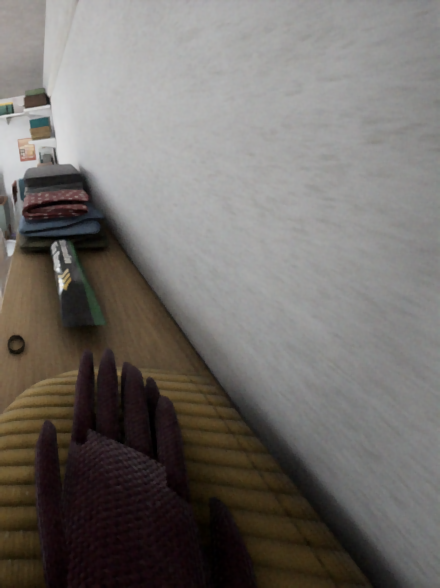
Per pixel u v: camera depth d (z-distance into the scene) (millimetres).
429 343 82
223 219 172
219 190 172
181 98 201
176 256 249
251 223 148
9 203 3980
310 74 105
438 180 75
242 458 137
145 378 189
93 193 667
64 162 1509
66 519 108
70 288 286
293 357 133
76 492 115
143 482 115
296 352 131
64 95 1005
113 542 99
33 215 494
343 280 104
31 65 2279
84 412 147
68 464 127
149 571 92
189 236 219
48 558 99
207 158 180
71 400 177
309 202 113
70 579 93
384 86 84
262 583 99
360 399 104
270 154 129
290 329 133
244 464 134
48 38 1367
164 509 106
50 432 139
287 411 142
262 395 160
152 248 309
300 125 112
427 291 81
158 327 265
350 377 107
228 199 165
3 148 3975
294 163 118
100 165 533
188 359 226
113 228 498
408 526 94
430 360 82
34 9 1263
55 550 100
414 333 85
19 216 3950
